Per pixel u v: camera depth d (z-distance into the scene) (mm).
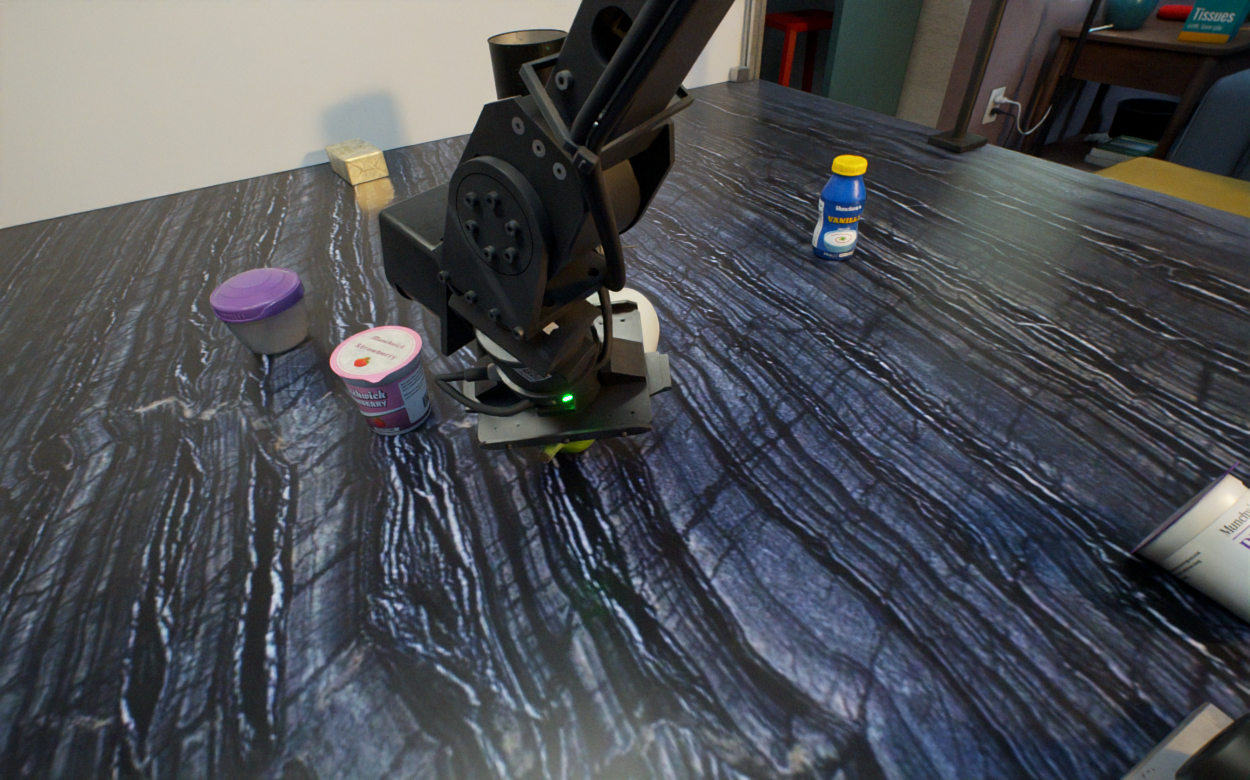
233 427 504
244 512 431
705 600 358
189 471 466
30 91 810
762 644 336
